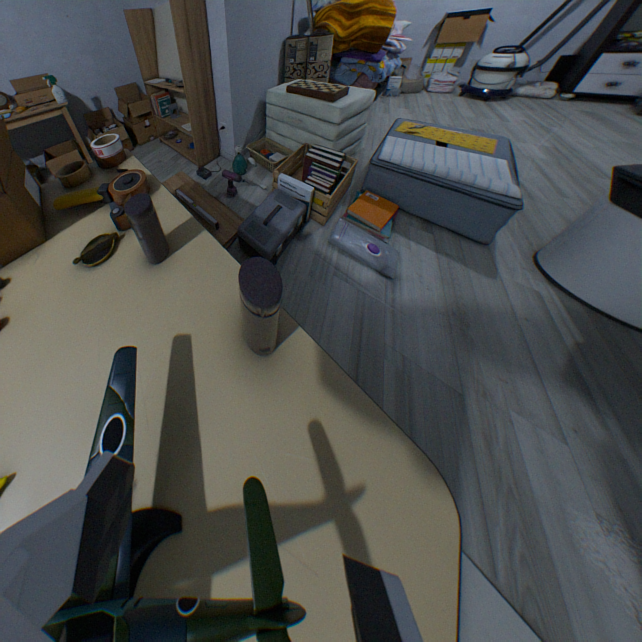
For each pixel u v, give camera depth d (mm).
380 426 209
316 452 201
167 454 211
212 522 179
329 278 930
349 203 1276
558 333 696
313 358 257
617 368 620
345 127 1420
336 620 145
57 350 297
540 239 957
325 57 1927
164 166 1915
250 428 218
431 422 582
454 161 1079
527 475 502
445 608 144
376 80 2074
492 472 511
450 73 2459
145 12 1834
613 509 458
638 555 420
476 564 431
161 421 230
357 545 164
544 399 590
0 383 274
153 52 1991
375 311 809
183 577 162
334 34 1917
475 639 377
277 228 1001
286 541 169
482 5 2304
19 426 240
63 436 229
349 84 2240
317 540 168
